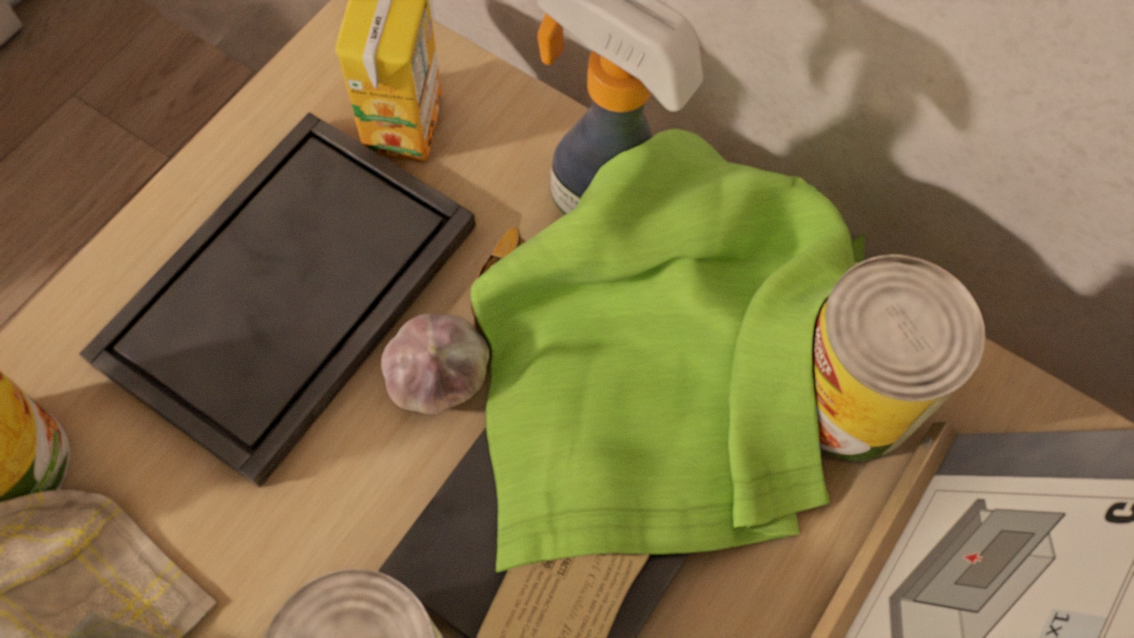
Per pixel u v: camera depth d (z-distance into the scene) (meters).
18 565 0.547
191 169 0.653
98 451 0.579
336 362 0.586
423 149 0.645
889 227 0.711
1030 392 0.604
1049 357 0.719
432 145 0.663
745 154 0.743
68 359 0.600
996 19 0.527
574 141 0.581
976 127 0.592
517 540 0.531
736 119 0.717
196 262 0.609
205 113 1.550
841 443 0.563
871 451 0.566
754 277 0.581
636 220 0.561
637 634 0.530
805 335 0.528
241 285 0.604
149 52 1.593
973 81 0.567
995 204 0.632
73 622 0.525
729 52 0.666
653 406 0.576
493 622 0.514
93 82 1.569
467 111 0.674
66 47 1.594
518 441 0.563
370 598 0.452
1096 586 0.434
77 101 1.555
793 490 0.564
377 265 0.610
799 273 0.556
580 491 0.537
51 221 1.473
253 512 0.567
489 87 0.682
